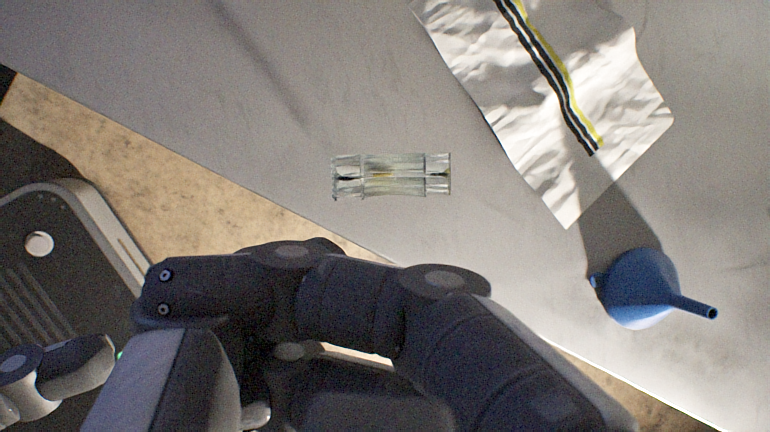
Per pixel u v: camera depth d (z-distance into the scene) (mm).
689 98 576
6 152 1206
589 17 522
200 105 458
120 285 1063
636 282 560
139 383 102
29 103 1203
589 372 1689
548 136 538
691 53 568
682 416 1810
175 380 104
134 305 131
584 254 573
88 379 235
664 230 594
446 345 108
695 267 612
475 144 524
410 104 502
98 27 430
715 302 627
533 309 568
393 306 126
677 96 572
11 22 415
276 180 482
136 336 124
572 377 94
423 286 125
